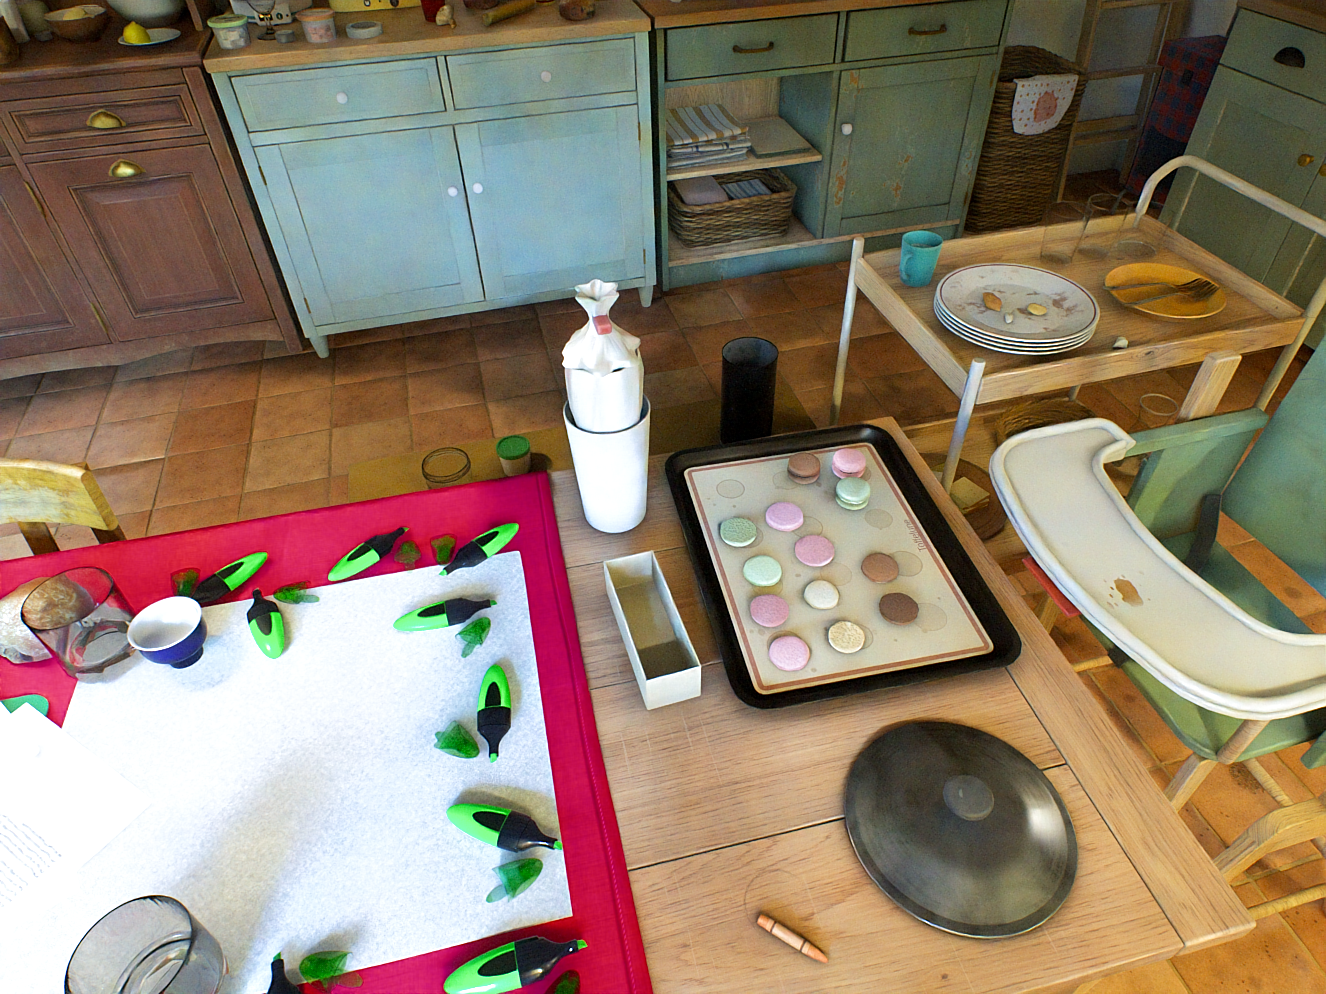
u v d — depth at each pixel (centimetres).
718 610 94.9
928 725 83.2
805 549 100.1
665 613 95.2
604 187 260.0
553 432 167.3
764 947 69.2
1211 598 91.1
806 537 101.5
